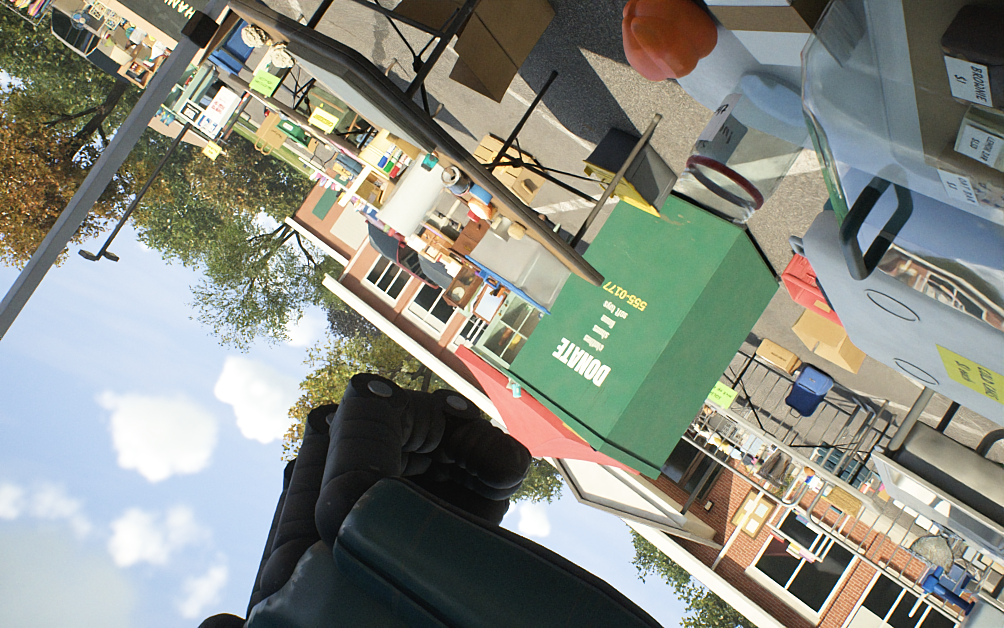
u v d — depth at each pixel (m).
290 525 0.172
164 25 4.551
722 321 4.783
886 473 2.298
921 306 1.135
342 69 2.544
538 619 0.141
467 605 0.143
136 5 4.544
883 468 2.228
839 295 1.341
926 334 1.241
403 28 5.232
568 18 3.359
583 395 4.560
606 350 4.587
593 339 4.646
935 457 2.072
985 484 2.012
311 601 0.155
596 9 3.103
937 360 1.334
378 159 3.283
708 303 4.560
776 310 6.075
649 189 4.360
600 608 0.143
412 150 3.172
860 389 6.894
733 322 4.893
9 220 44.096
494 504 0.223
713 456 8.026
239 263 49.896
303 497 0.180
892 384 5.938
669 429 4.930
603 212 6.752
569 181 6.444
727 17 0.706
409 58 5.941
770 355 7.376
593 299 4.733
